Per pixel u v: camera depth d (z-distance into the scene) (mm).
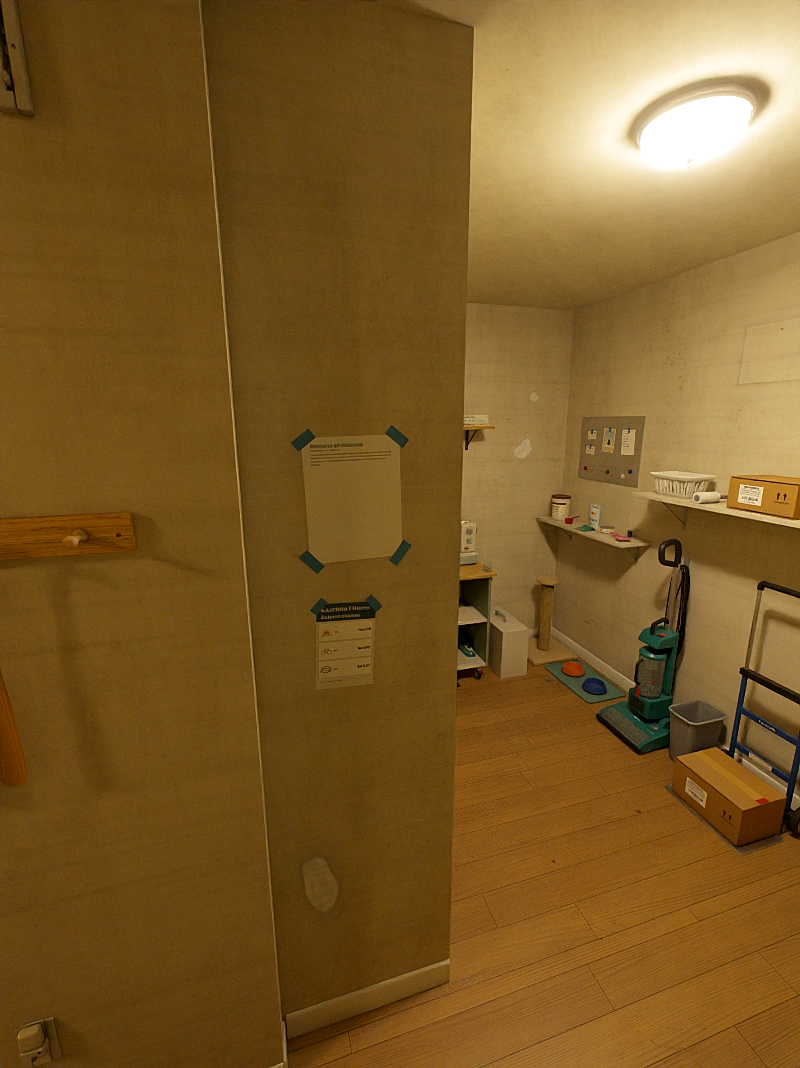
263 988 1143
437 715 1240
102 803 934
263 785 1129
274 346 939
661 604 2713
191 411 831
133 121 723
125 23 697
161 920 1026
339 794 1205
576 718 2744
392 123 914
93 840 945
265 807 1152
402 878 1323
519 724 2691
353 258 946
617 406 2941
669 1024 1350
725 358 2249
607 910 1666
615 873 1802
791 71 1037
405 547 1109
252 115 847
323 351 967
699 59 1002
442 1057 1282
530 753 2455
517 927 1611
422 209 963
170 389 815
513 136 1270
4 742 817
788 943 1559
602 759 2410
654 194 1597
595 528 3092
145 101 722
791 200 1643
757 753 2226
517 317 3155
